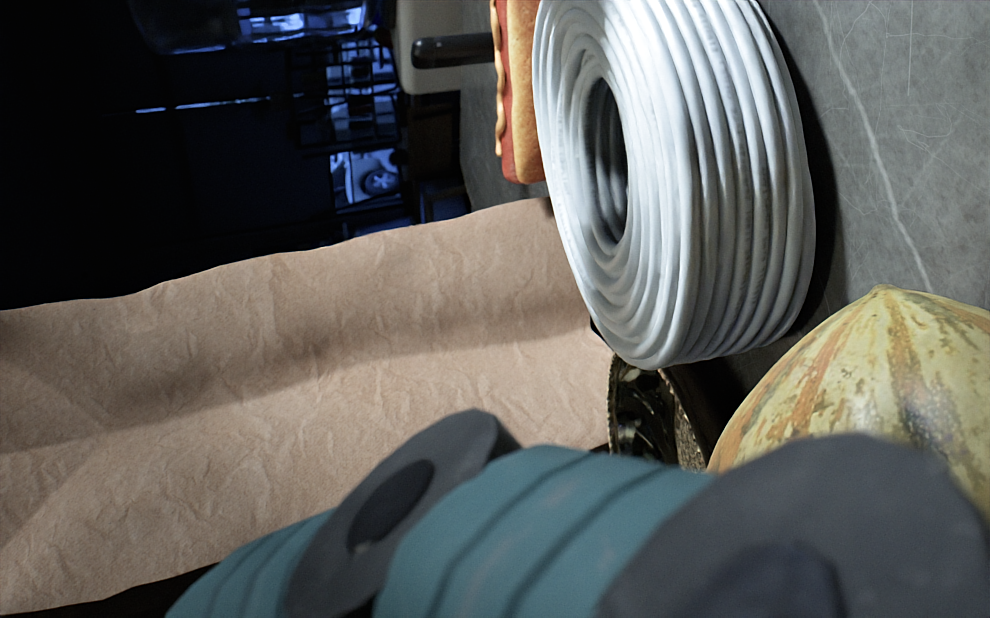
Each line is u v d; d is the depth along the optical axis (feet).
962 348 0.498
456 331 1.565
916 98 0.750
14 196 15.146
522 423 1.448
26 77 16.454
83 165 18.313
